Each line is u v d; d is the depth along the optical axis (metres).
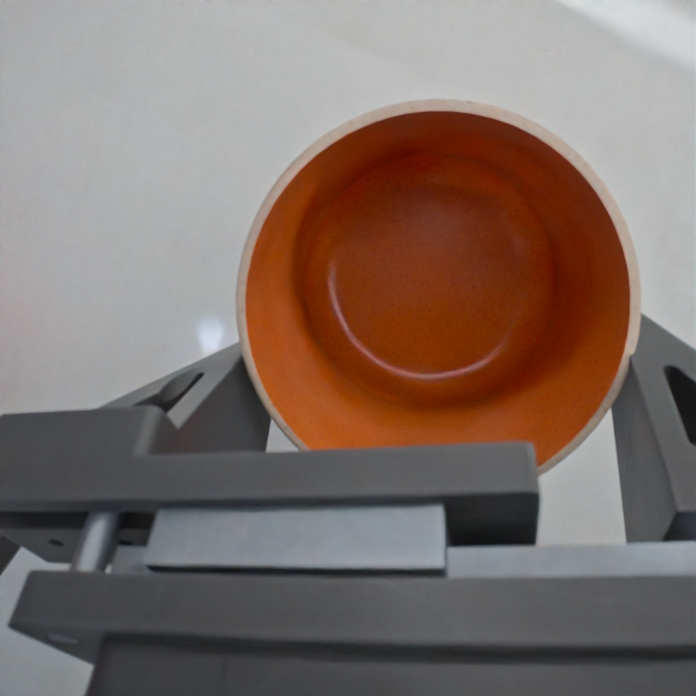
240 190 0.191
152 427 0.087
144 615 0.067
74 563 0.079
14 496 0.083
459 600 0.061
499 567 0.070
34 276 0.206
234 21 0.182
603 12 0.168
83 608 0.069
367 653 0.063
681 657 0.056
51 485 0.083
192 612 0.066
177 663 0.066
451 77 0.177
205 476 0.078
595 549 0.069
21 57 0.192
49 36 0.190
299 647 0.065
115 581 0.071
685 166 0.173
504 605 0.060
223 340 0.201
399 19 0.176
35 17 0.189
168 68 0.187
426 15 0.174
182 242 0.197
